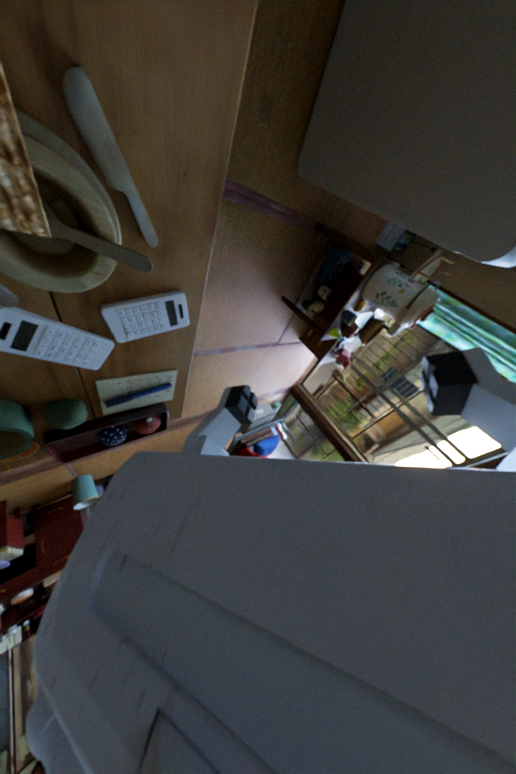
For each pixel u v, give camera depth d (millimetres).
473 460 1749
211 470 76
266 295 1379
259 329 1613
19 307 235
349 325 1168
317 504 53
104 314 279
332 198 1100
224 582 52
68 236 191
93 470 1879
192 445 101
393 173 641
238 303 1303
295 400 3216
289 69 673
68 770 53
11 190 152
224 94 197
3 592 1451
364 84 637
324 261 1216
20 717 1373
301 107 758
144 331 328
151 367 406
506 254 516
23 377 294
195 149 214
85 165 179
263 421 2853
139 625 58
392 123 612
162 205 234
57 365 307
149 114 183
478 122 494
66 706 52
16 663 1488
